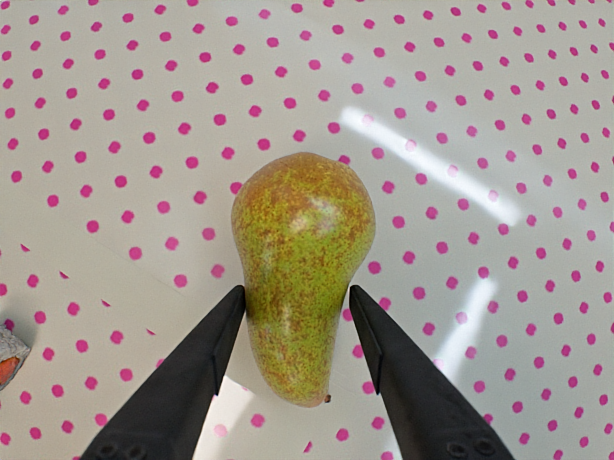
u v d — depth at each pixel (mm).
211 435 193
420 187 218
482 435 71
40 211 201
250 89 218
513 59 234
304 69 222
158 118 212
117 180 206
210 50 219
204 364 103
